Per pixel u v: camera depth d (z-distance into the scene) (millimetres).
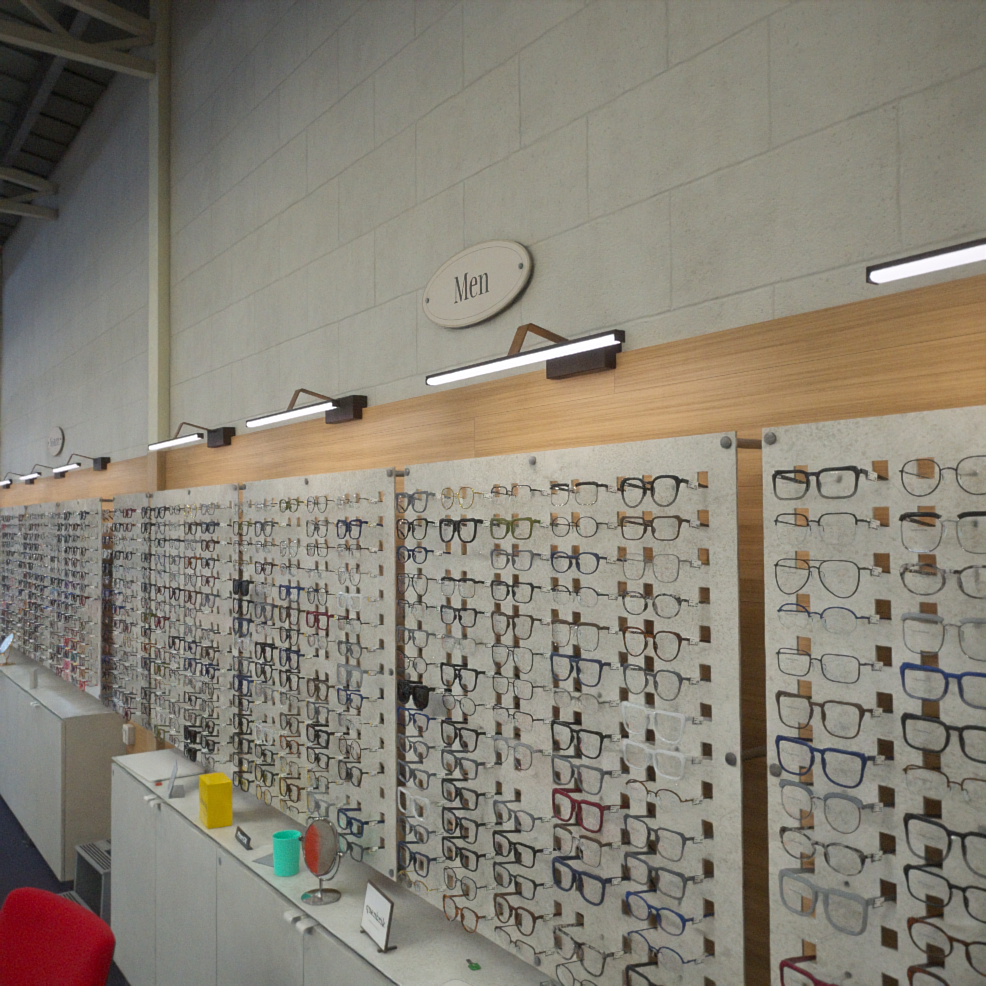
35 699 5061
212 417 3721
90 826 4524
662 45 1745
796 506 1333
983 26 1262
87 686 4805
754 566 1539
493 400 2140
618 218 1836
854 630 1257
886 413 1351
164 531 3575
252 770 2981
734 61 1606
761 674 1525
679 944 1505
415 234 2463
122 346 4841
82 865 4246
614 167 1847
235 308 3527
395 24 2561
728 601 1431
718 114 1634
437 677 2099
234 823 2869
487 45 2205
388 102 2588
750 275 1574
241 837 2692
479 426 2184
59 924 2058
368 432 2625
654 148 1759
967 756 1069
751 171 1574
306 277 3014
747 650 1549
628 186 1814
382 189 2611
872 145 1393
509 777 1878
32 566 5766
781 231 1524
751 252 1573
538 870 1799
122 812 3556
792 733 1335
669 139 1728
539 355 1692
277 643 2830
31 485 6773
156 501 3858
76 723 4500
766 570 1374
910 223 1343
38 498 6552
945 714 1154
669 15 1731
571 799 1629
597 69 1890
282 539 2807
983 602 1118
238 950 2573
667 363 1702
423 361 2424
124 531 4001
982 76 1262
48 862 4668
